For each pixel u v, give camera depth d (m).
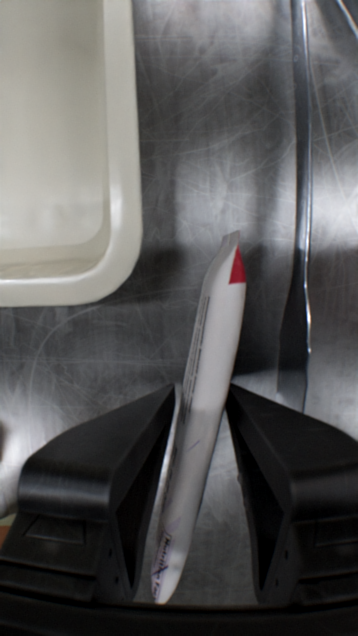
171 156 0.142
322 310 0.141
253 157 0.138
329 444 0.071
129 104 0.098
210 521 0.158
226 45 0.133
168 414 0.127
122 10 0.095
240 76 0.134
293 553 0.055
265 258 0.142
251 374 0.148
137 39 0.137
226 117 0.137
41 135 0.145
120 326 0.153
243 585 0.161
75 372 0.158
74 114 0.142
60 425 0.162
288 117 0.134
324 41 0.127
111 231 0.104
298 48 0.122
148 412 0.105
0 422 0.166
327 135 0.132
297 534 0.057
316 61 0.129
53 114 0.143
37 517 0.067
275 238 0.140
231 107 0.136
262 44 0.131
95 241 0.146
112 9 0.095
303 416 0.090
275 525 0.087
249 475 0.102
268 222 0.140
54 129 0.144
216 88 0.136
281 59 0.131
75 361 0.157
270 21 0.129
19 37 0.140
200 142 0.140
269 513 0.090
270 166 0.137
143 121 0.142
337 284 0.139
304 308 0.120
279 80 0.132
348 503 0.057
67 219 0.147
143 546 0.094
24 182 0.148
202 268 0.146
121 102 0.099
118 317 0.152
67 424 0.161
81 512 0.066
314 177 0.135
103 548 0.060
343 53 0.126
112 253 0.104
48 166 0.146
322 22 0.125
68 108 0.142
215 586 0.163
